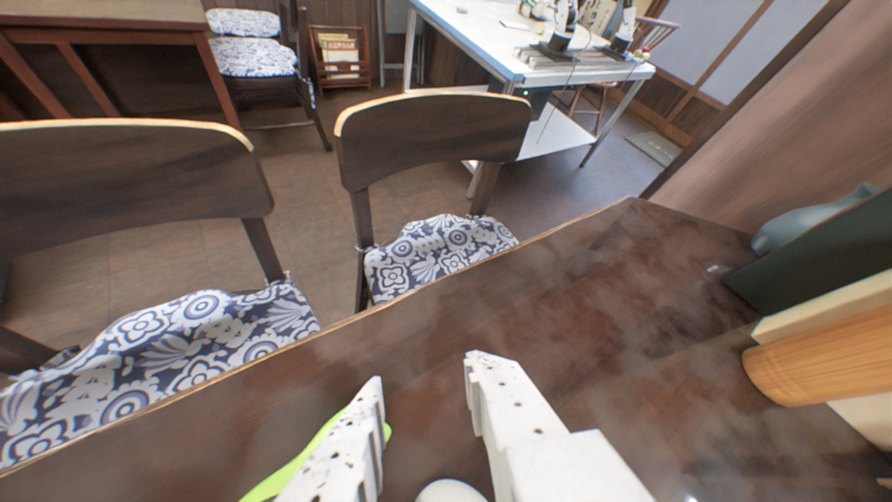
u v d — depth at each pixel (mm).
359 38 2202
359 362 230
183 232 1279
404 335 251
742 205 519
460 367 244
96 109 1504
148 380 419
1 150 295
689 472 231
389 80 2591
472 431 217
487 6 1846
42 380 398
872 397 276
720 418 265
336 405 209
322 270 1308
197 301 502
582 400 249
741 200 518
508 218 1789
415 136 565
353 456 63
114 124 323
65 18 893
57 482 160
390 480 190
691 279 374
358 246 707
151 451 175
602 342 288
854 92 390
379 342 243
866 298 260
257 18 1722
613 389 261
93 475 164
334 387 216
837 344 243
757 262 348
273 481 150
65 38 942
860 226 278
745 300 369
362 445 66
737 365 306
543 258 342
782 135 455
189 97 1668
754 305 363
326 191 1608
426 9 1563
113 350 431
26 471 160
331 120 2031
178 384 423
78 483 161
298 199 1531
